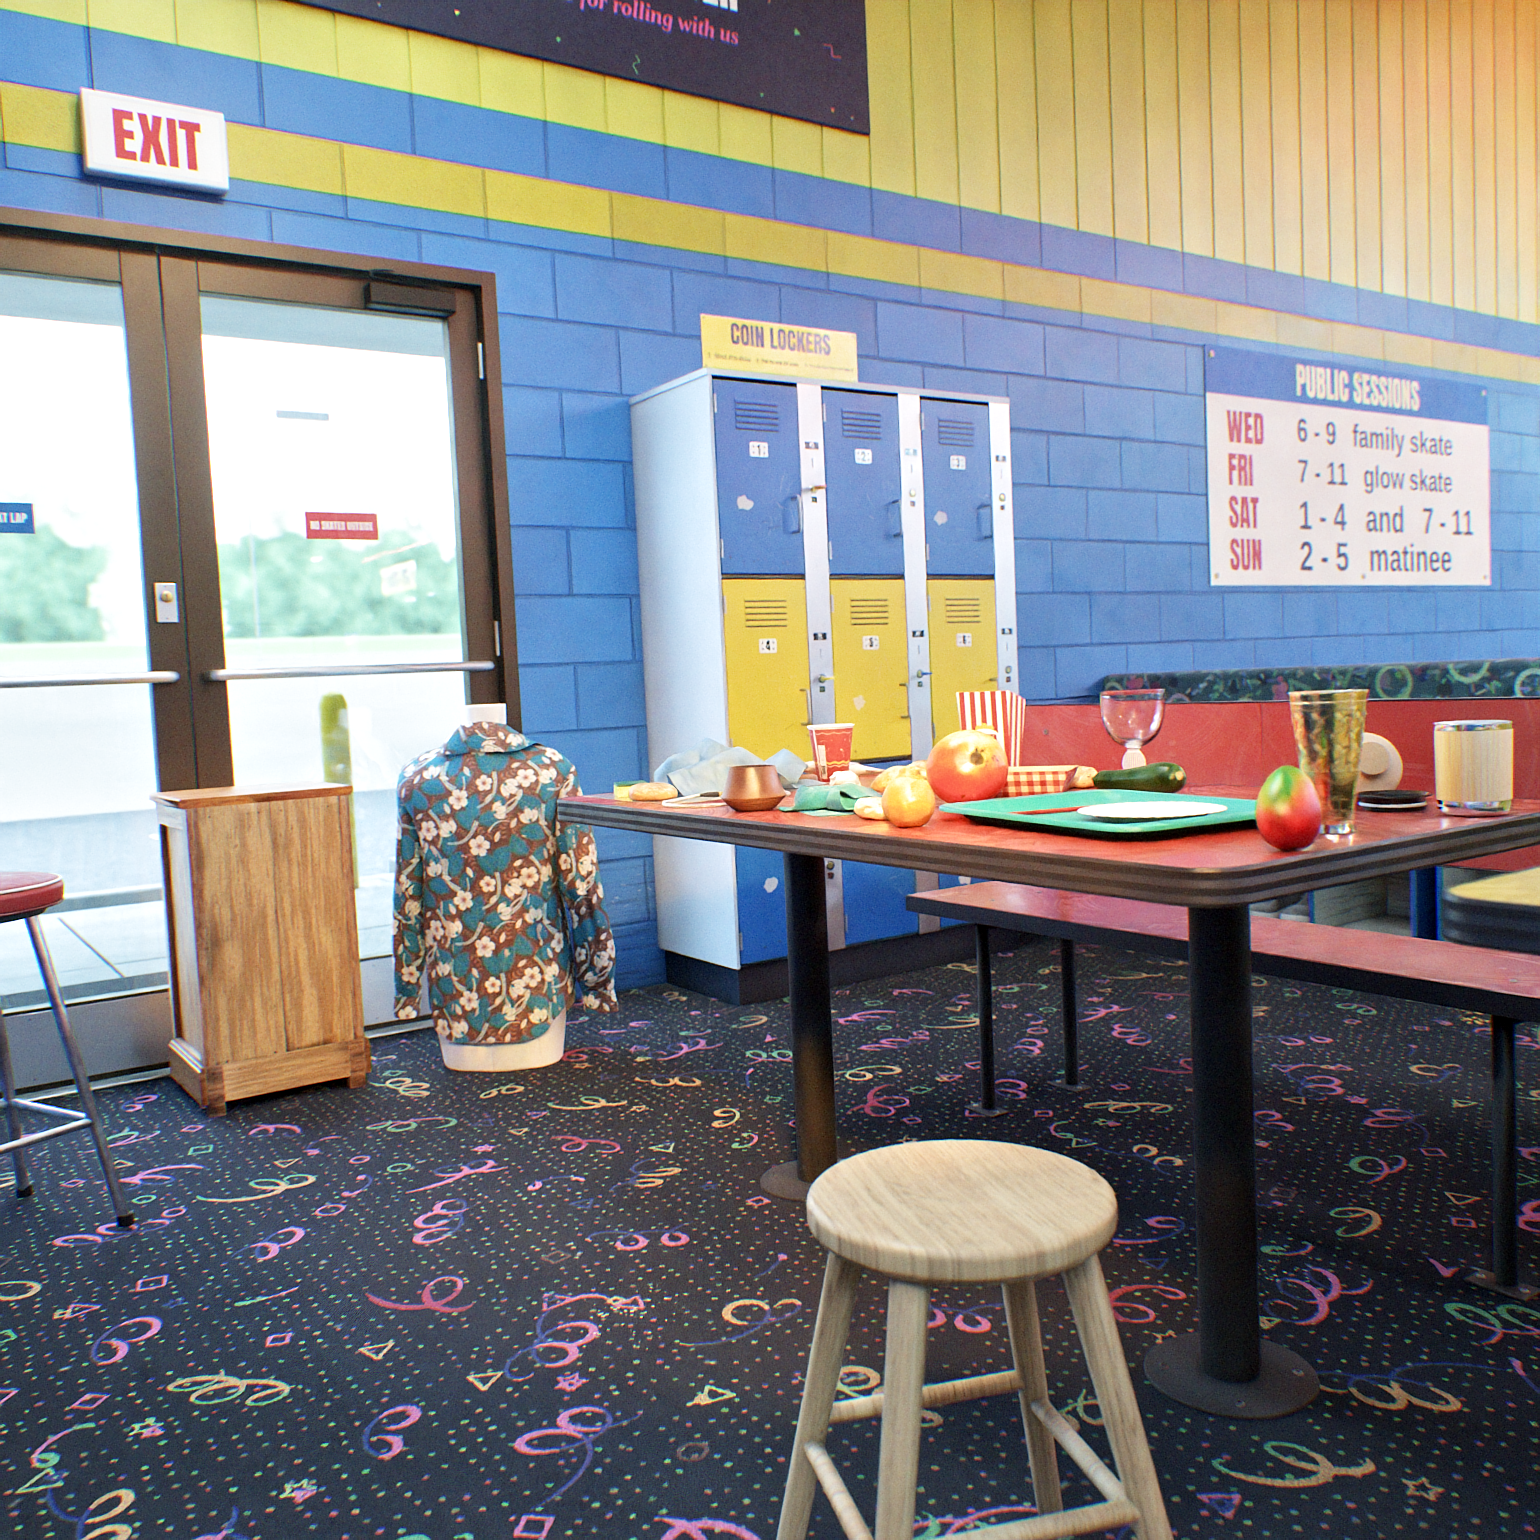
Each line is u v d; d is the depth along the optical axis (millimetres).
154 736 3513
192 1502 1622
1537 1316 1918
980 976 2901
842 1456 1655
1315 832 1405
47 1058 3375
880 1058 3359
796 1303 2065
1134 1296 2036
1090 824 1570
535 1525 1547
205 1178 2732
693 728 4020
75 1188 2710
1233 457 5803
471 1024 3372
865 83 4640
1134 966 4242
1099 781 2122
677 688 4079
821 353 4588
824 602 4060
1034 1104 2951
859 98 4627
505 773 3367
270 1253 2345
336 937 3282
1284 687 4709
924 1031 3592
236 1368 1945
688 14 4248
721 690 3876
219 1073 3137
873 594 4160
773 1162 2672
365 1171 2729
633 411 4174
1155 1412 1719
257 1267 2289
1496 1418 1670
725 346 4375
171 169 3400
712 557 3863
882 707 4192
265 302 3648
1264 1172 2501
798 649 4009
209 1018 3121
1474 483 6863
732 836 2020
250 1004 3172
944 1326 1971
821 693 4063
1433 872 3977
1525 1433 1636
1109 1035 3469
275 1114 3134
